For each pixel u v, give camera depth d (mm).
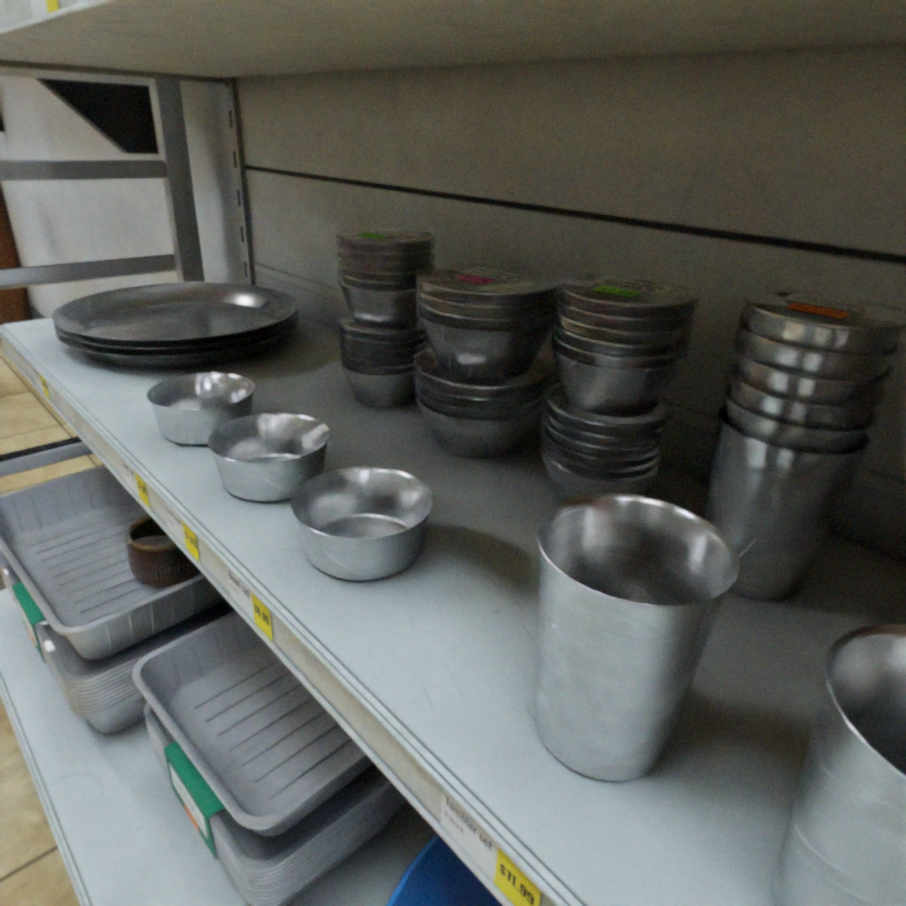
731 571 241
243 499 461
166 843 611
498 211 604
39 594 669
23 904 679
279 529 428
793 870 213
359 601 367
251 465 436
